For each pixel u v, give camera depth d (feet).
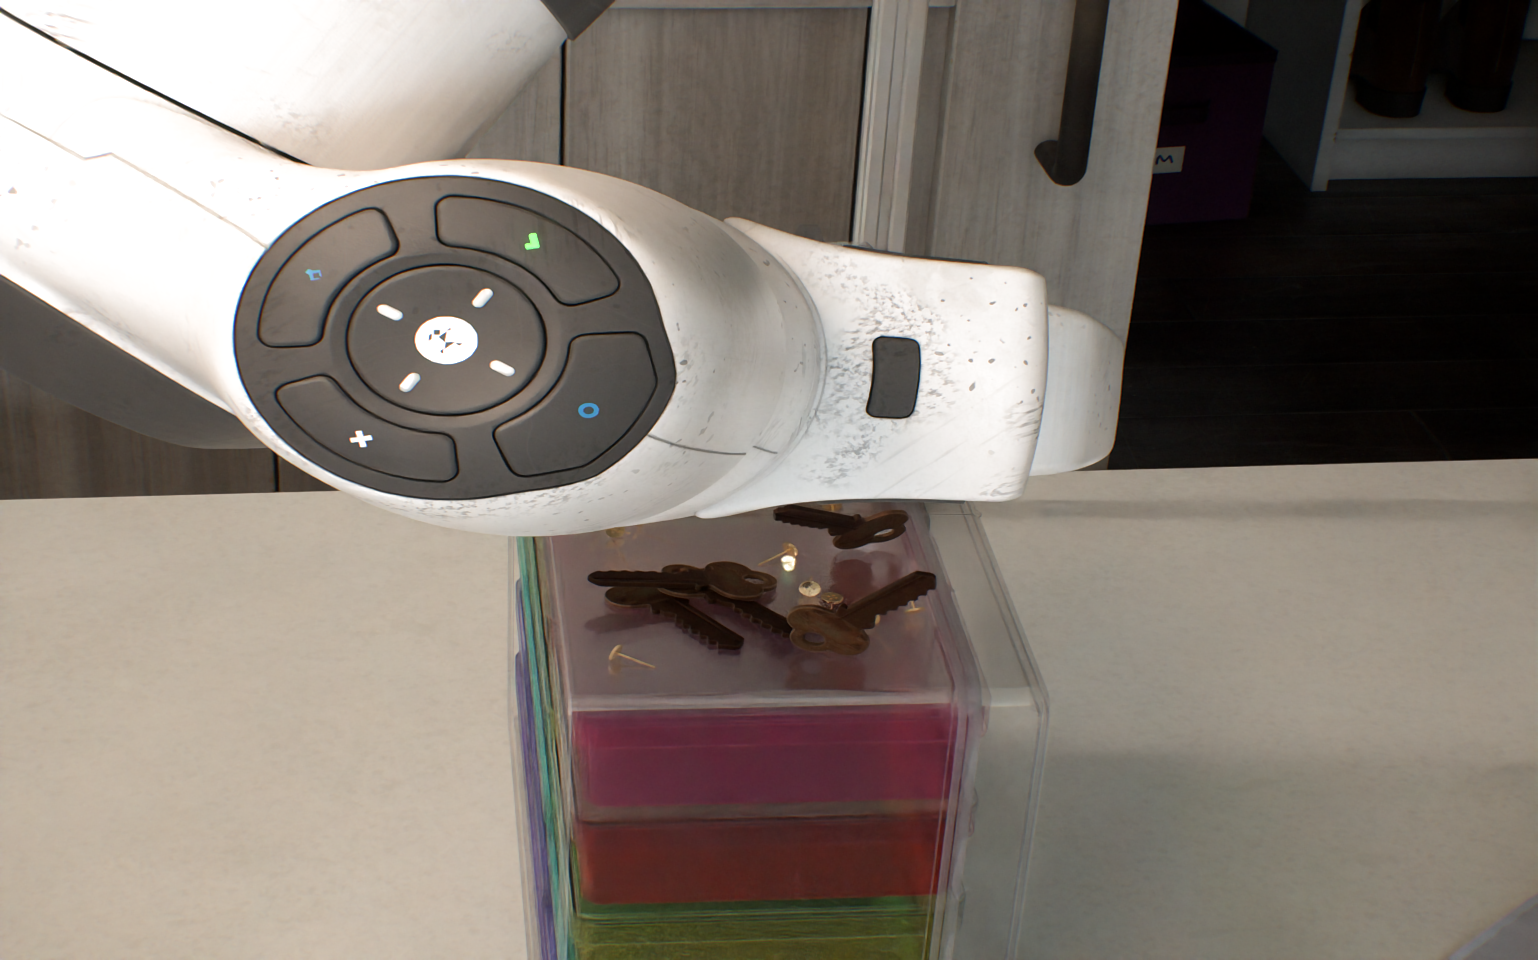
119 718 4.298
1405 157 12.372
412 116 1.884
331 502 4.915
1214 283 11.371
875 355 2.143
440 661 4.470
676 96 5.238
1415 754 4.325
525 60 1.930
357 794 4.141
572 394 1.707
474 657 4.484
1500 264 11.634
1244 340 10.905
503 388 1.704
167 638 4.504
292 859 3.996
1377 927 3.937
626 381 1.715
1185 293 11.276
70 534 4.787
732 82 5.234
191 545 4.768
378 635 4.533
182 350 1.782
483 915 3.896
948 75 5.222
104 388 1.892
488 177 1.702
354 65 1.842
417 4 1.840
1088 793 4.204
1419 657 4.576
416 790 4.155
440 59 1.869
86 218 1.800
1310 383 10.589
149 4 1.820
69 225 1.807
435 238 1.693
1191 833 4.122
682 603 2.922
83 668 4.418
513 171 1.716
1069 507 4.985
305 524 4.844
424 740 4.272
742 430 1.880
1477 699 4.470
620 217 1.723
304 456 1.726
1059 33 5.189
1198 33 12.124
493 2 1.867
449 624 4.570
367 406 1.705
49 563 4.700
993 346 2.156
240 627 4.541
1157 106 5.302
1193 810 4.174
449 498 1.732
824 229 5.440
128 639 4.498
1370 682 4.504
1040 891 3.986
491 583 4.689
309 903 3.907
